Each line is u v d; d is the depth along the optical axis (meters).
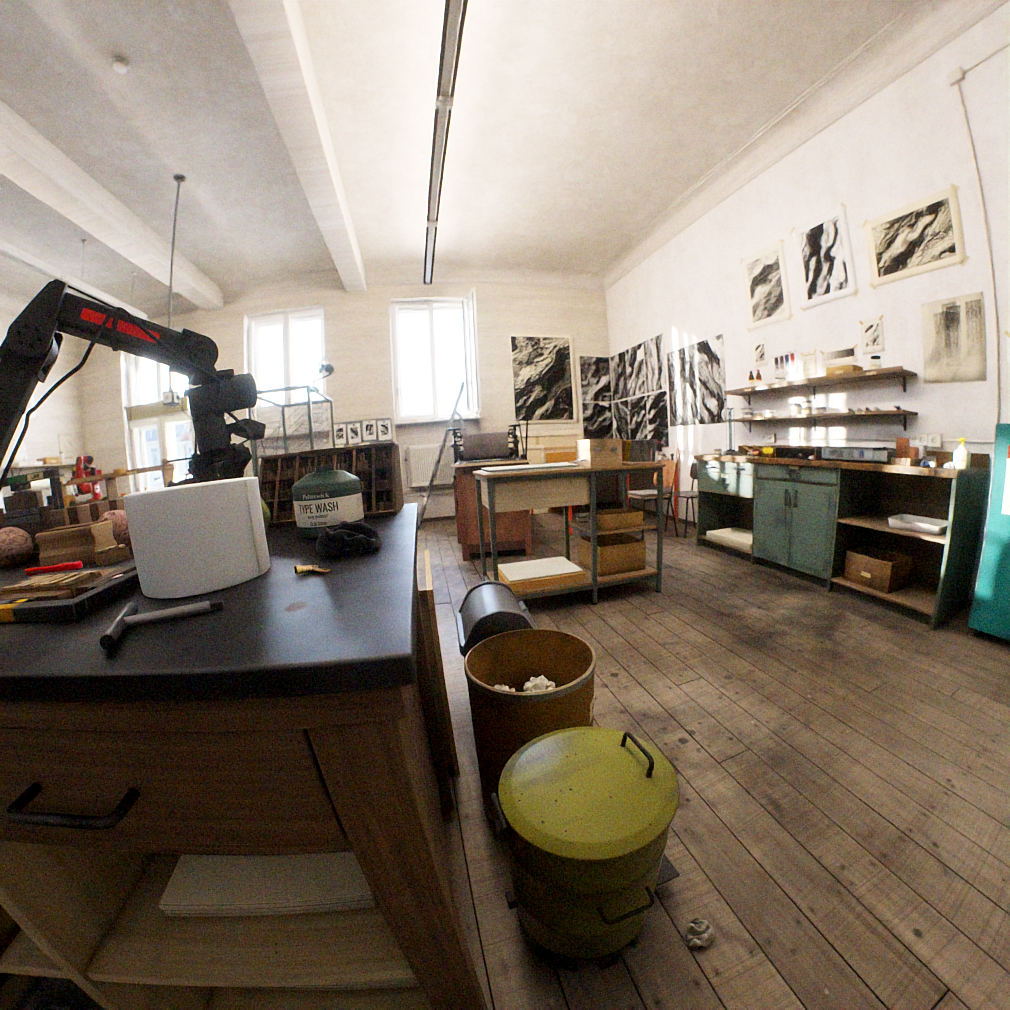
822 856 0.688
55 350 0.344
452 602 2.755
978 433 1.573
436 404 5.925
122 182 2.045
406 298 5.407
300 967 0.297
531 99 2.240
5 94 0.966
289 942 0.326
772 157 2.471
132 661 0.188
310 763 0.236
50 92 1.097
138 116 1.540
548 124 2.534
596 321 6.160
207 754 0.215
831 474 2.222
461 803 1.050
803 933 0.525
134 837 0.206
